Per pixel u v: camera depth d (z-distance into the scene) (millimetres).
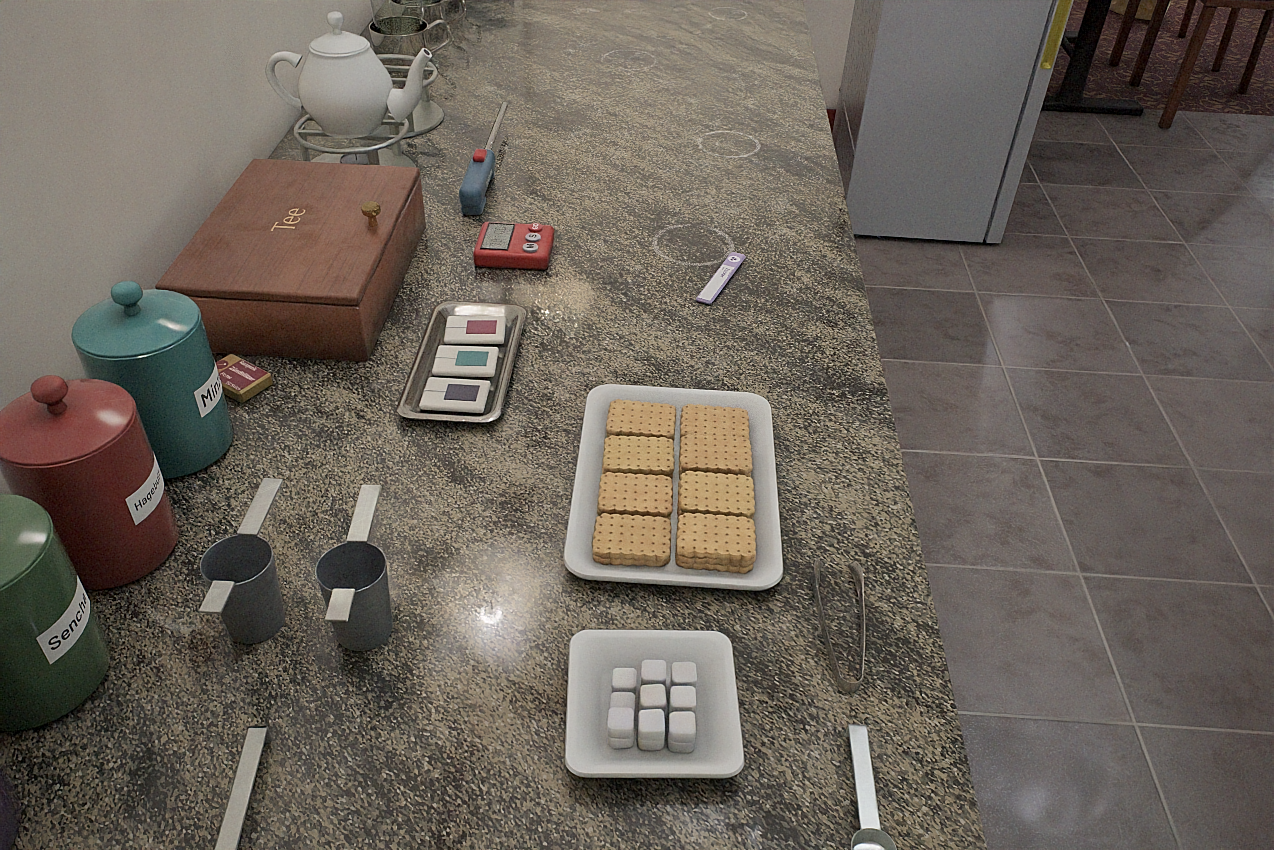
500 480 823
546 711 659
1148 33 3748
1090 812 1579
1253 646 1838
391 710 656
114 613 708
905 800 619
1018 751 1657
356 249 953
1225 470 2202
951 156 2737
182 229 1043
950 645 1817
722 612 726
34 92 789
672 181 1233
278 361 934
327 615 629
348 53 1101
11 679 603
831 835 601
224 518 781
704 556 742
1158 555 2003
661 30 1633
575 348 965
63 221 837
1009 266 2828
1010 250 2896
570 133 1327
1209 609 1901
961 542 2012
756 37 1622
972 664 1787
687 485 792
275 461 832
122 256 931
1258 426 2322
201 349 775
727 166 1269
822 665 694
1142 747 1670
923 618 728
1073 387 2412
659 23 1657
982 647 1816
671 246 1115
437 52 1529
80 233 862
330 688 667
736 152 1300
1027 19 2499
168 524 739
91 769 618
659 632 683
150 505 712
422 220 1112
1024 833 1549
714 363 954
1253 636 1855
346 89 1107
